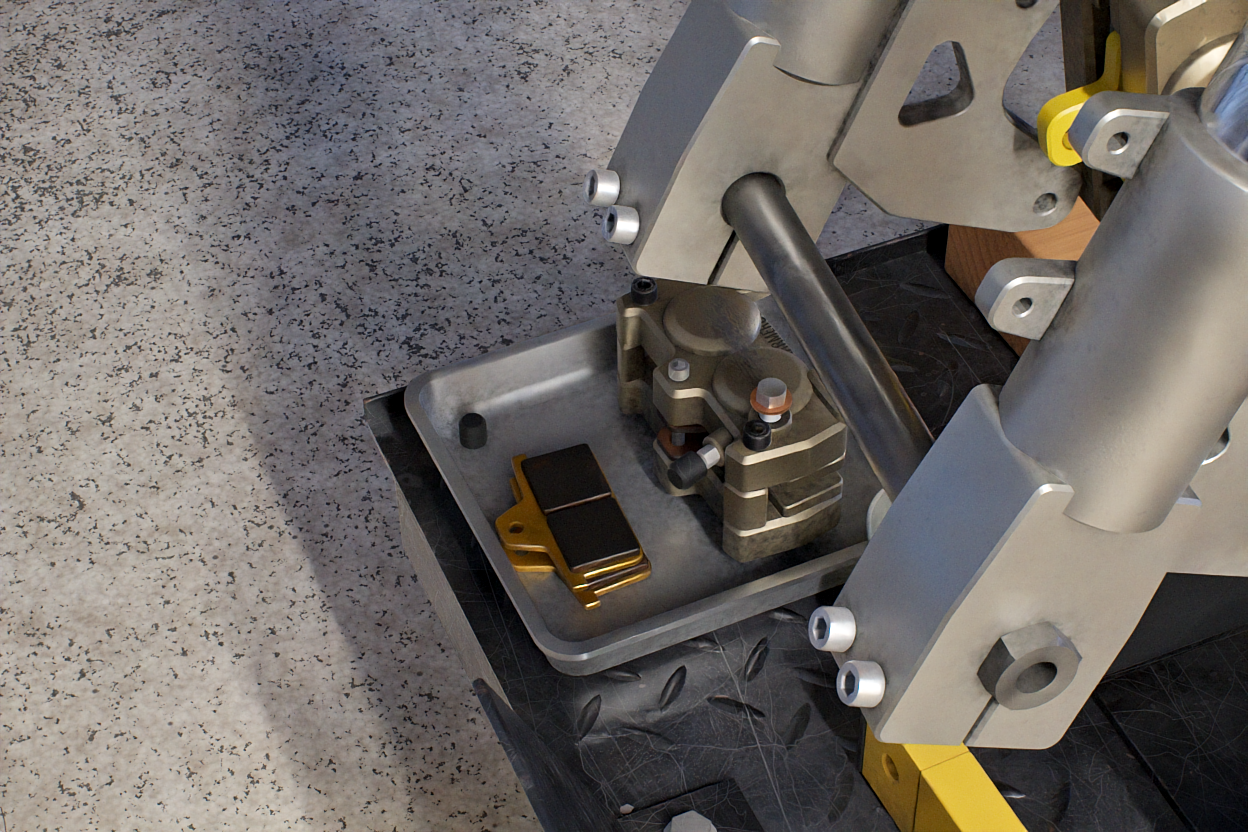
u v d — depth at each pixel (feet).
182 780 4.282
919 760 3.176
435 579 3.717
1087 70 2.636
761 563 3.627
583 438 3.812
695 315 3.623
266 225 5.326
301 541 4.675
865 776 3.359
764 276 2.541
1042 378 2.024
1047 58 5.725
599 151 5.496
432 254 5.254
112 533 4.693
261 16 5.866
